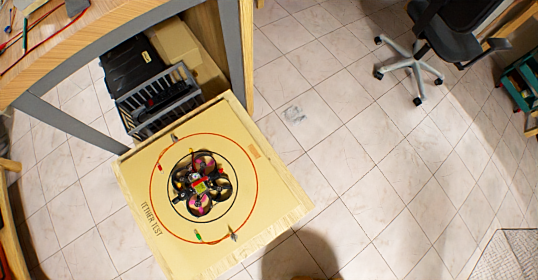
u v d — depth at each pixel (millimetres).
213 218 562
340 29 1446
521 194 1084
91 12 304
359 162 1123
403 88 1304
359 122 1202
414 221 1023
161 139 628
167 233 541
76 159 1053
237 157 620
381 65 1356
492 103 1334
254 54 1327
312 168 1102
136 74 871
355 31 1451
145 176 589
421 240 989
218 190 556
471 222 1020
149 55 907
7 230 723
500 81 1433
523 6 1028
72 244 899
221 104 674
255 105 1206
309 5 1519
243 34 586
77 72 1250
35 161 1028
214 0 603
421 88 1199
